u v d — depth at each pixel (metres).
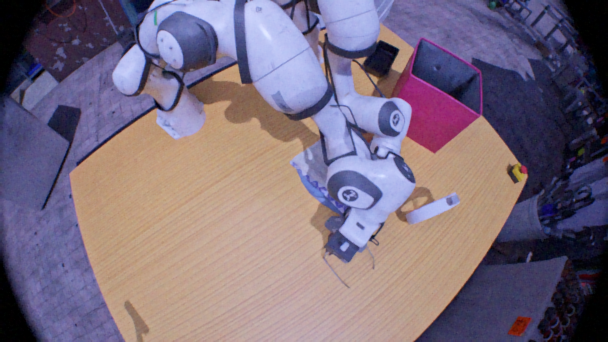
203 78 0.887
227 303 0.593
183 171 0.729
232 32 0.270
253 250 0.657
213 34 0.273
